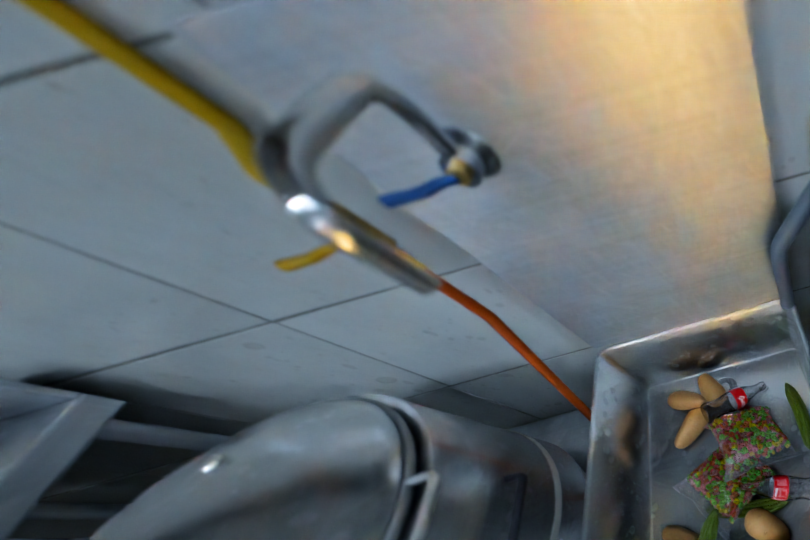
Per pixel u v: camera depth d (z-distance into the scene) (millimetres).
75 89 265
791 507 656
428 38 268
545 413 909
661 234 476
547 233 435
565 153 361
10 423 467
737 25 305
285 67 264
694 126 367
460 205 381
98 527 874
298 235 392
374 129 308
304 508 354
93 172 308
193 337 473
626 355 697
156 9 243
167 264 387
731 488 612
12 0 228
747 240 522
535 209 405
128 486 747
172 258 382
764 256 560
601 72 311
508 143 341
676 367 787
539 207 404
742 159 411
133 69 251
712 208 460
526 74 300
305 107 207
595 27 285
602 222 439
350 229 210
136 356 478
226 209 355
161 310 430
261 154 185
